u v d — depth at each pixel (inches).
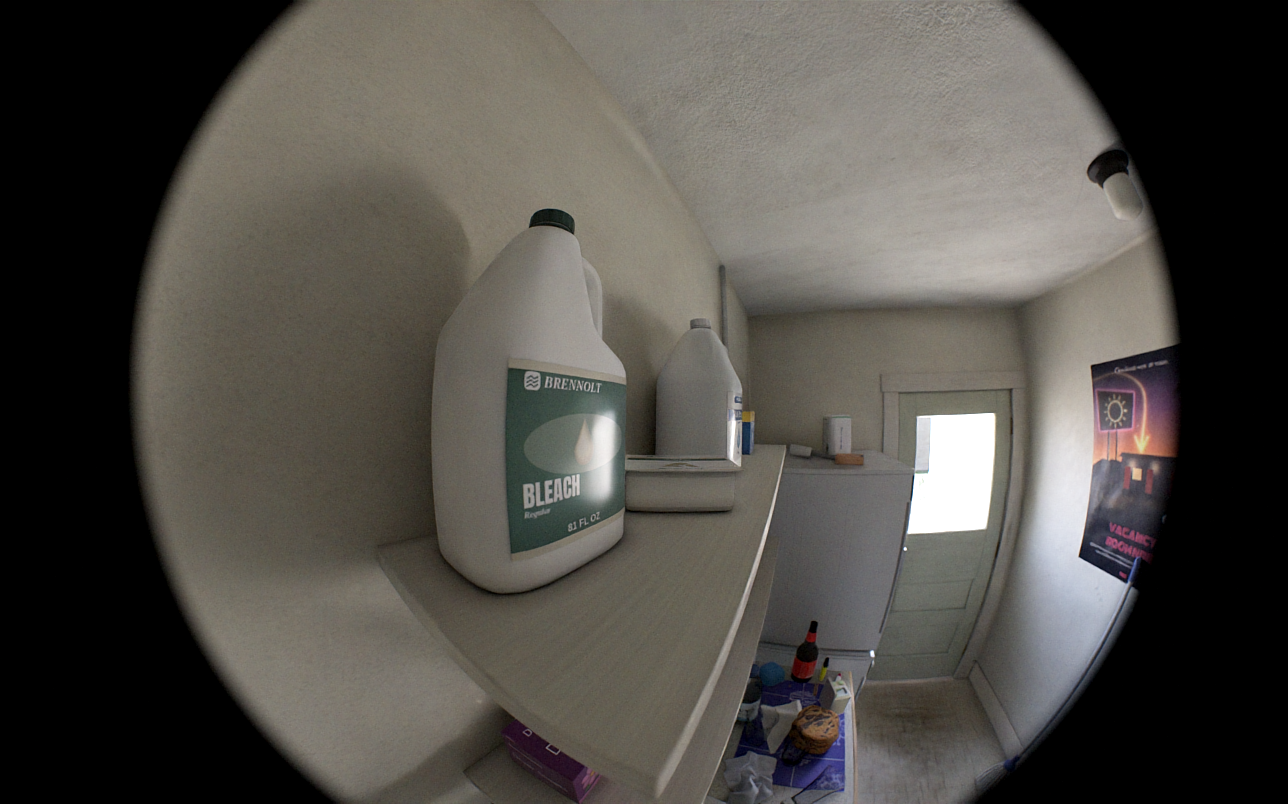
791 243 36.64
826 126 16.94
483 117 8.87
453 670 6.97
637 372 21.44
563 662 3.76
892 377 54.04
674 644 4.44
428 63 5.76
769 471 20.82
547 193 13.06
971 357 45.45
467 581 5.72
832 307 59.57
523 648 3.93
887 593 31.33
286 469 4.01
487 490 5.55
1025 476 35.39
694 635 4.70
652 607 5.70
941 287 40.29
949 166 15.95
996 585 33.83
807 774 12.86
